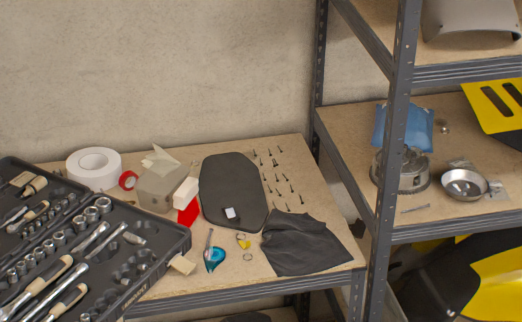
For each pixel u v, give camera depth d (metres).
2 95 2.251
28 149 2.360
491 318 2.402
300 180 2.315
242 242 2.087
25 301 1.876
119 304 1.850
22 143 2.345
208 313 2.877
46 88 2.269
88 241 2.043
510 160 2.258
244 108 2.450
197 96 2.391
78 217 2.090
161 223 2.096
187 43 2.291
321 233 2.125
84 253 2.010
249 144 2.461
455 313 2.398
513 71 1.833
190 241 2.050
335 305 2.477
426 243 2.705
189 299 1.973
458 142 2.327
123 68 2.289
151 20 2.229
